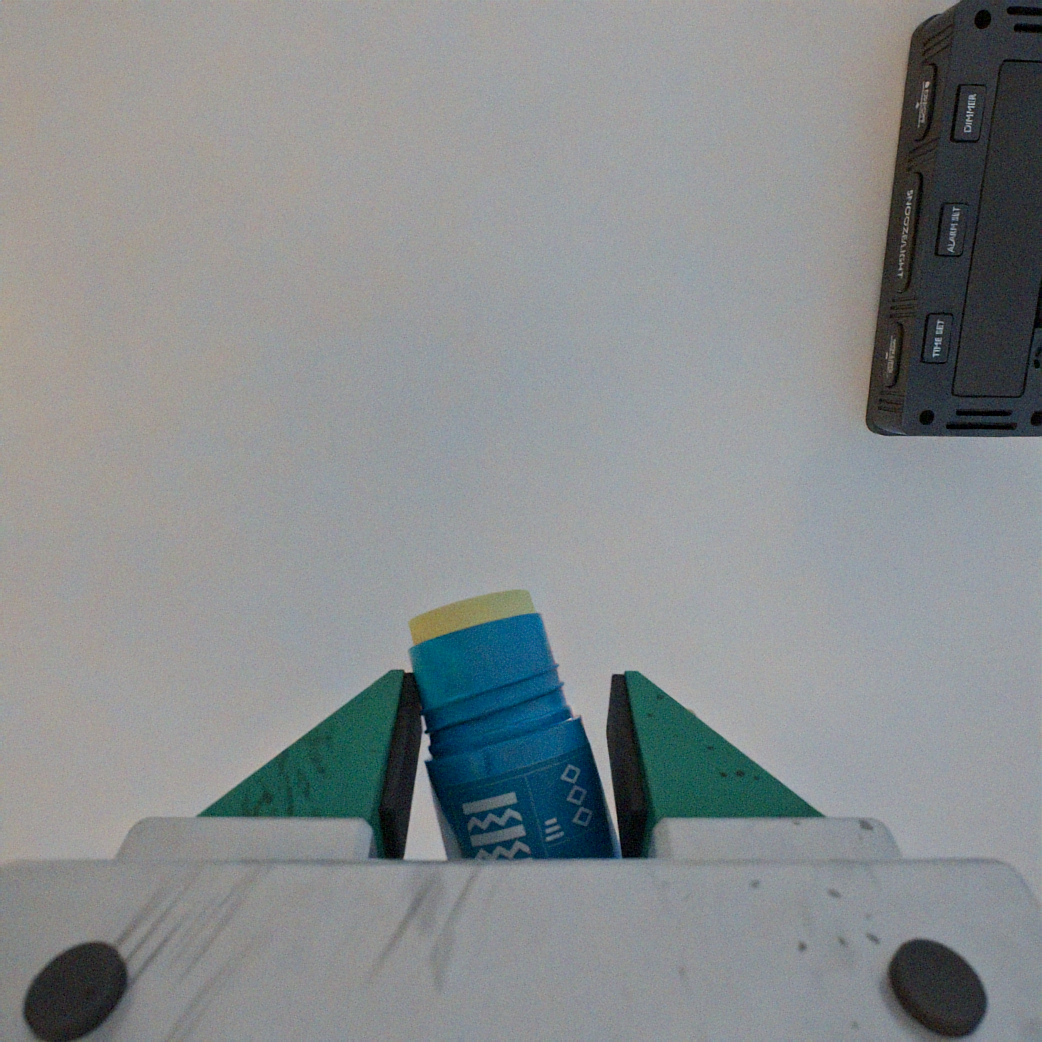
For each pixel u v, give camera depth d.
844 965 0.053
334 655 0.265
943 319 0.227
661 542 0.264
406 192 0.230
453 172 0.230
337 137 0.225
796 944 0.055
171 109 0.220
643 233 0.238
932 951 0.053
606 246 0.238
